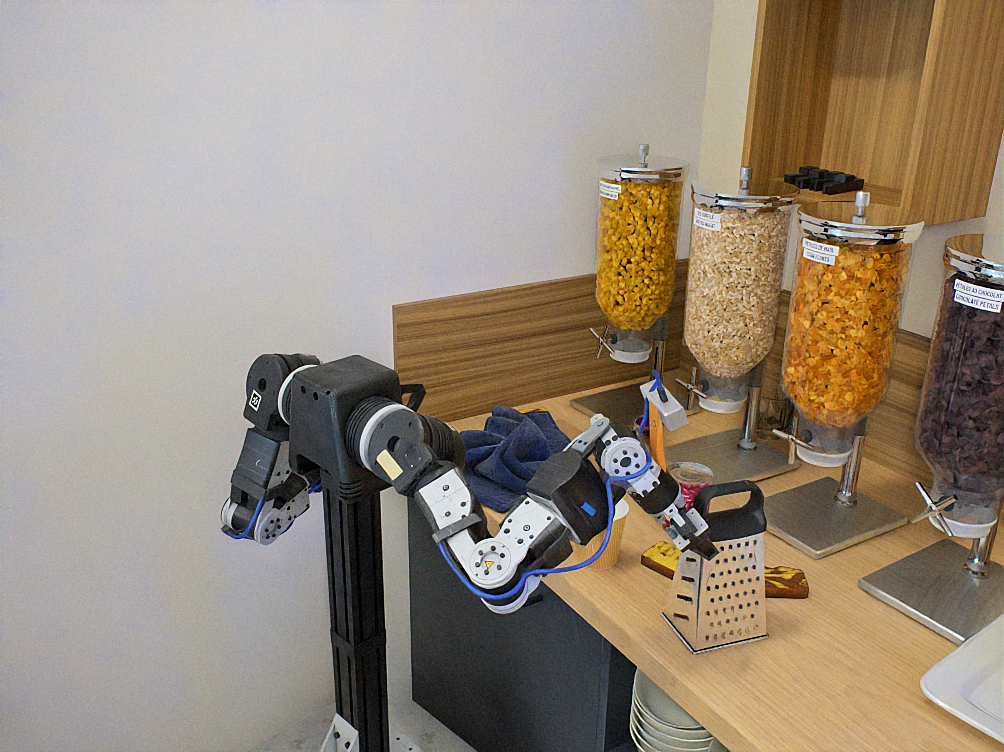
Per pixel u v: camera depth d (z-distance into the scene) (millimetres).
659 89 1948
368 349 1791
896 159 1634
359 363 1335
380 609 1450
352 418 1257
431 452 1168
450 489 1147
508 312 1909
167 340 1585
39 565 1596
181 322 1587
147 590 1715
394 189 1711
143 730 1807
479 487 1644
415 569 1973
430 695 2030
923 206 1434
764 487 1685
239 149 1544
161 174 1493
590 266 2006
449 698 1940
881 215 1349
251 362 1676
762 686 1195
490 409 1966
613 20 1836
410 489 1170
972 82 1398
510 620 1635
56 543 1599
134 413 1596
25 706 1666
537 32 1758
